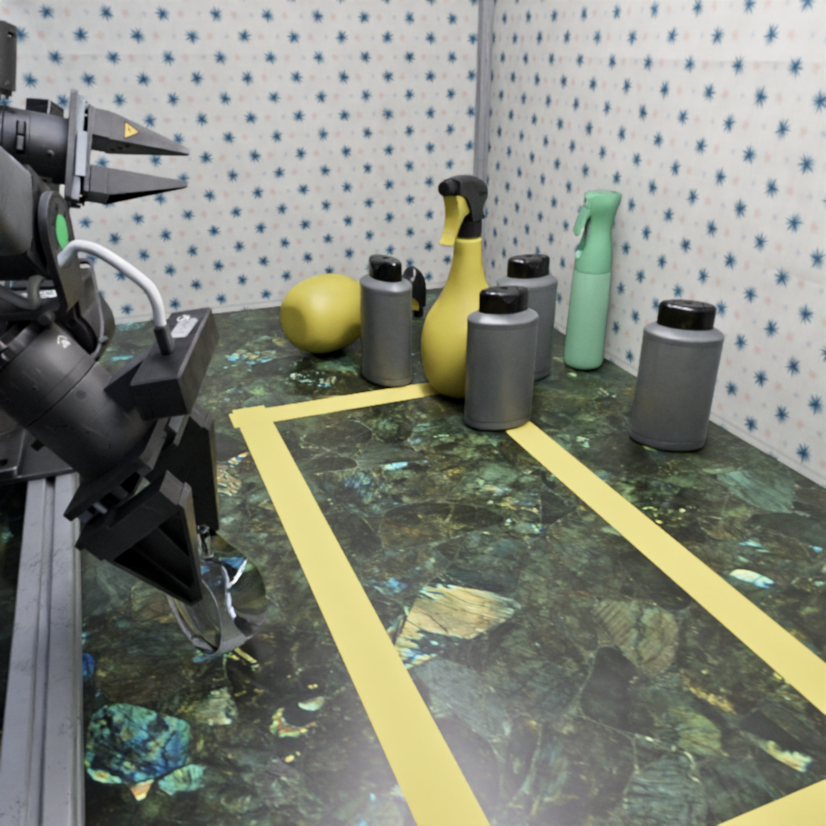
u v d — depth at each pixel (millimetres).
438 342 955
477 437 907
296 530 732
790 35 757
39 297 465
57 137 706
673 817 461
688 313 815
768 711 535
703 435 871
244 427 928
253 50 1180
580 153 1114
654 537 724
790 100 769
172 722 525
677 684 558
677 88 912
